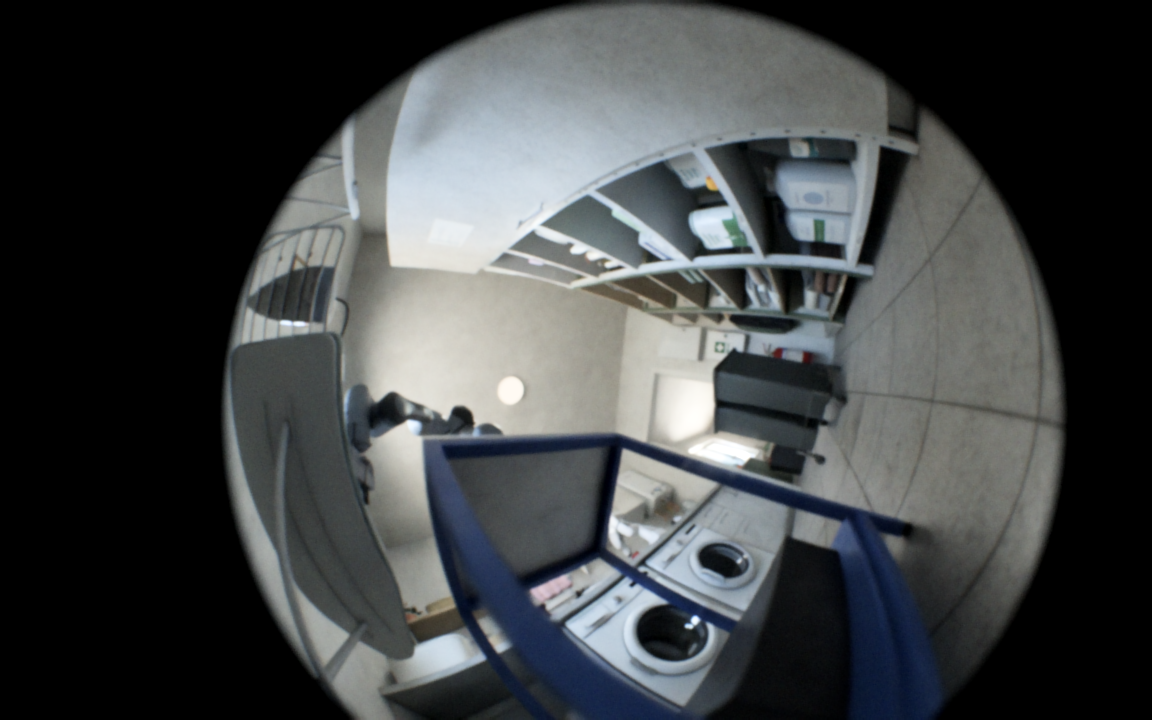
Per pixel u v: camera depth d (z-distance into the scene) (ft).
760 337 7.402
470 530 0.437
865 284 2.276
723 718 0.241
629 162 1.195
